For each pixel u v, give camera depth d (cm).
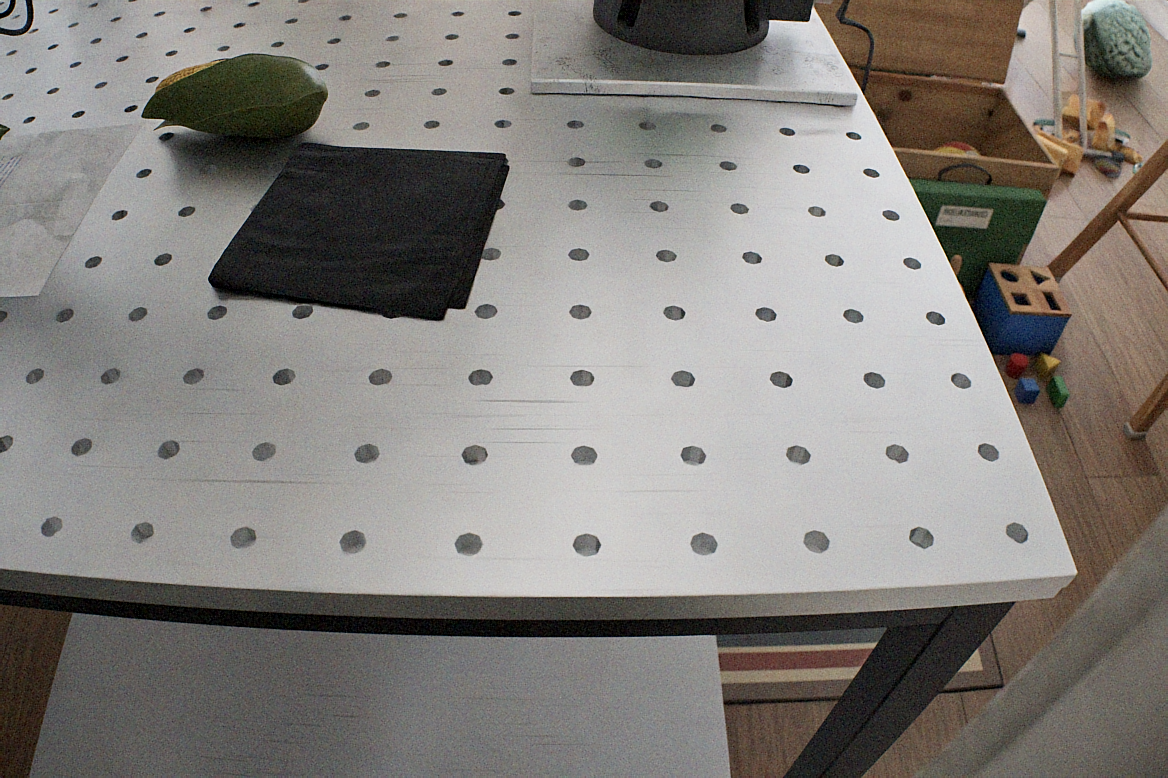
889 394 46.3
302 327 48.5
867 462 43.2
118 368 45.9
